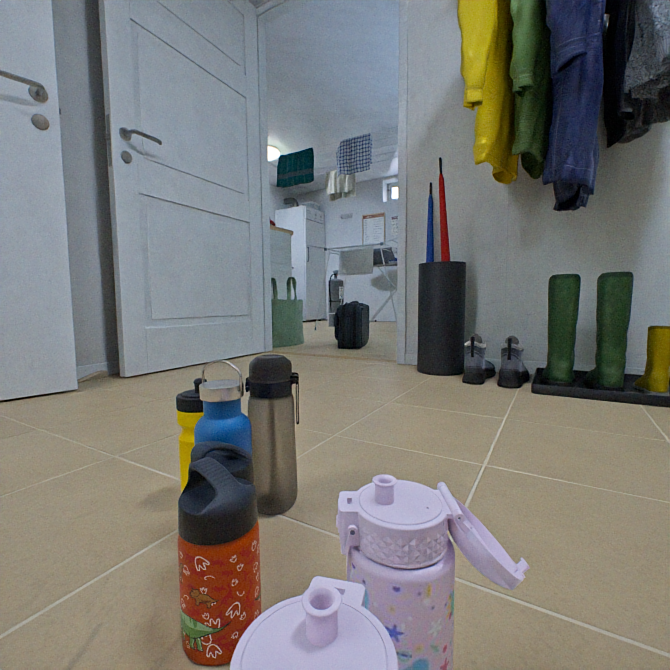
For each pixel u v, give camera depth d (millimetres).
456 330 1584
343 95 3548
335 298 4821
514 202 1601
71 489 642
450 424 964
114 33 1492
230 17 2034
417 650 219
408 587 215
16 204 1215
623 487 632
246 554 332
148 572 442
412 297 1862
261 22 2291
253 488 354
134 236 1593
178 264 1795
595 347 1494
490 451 791
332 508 576
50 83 1262
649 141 1364
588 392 1189
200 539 316
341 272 4214
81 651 342
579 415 1029
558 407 1108
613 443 826
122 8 1516
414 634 218
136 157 1589
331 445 829
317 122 4075
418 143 1788
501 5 1194
